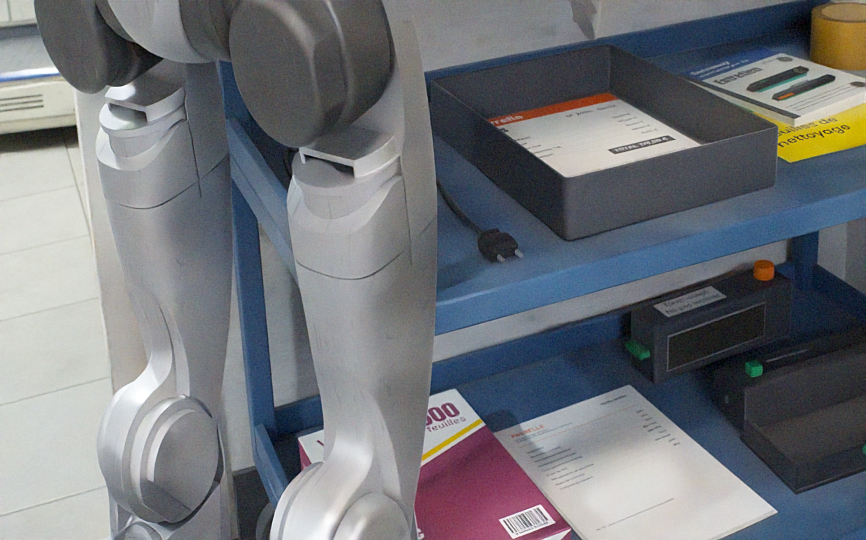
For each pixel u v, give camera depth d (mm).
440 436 1407
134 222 980
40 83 2975
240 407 1562
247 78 798
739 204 1177
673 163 1148
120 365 1640
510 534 1240
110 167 978
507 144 1214
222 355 1059
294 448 1522
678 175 1154
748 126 1235
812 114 1338
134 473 1008
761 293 1644
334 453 912
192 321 1020
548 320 1714
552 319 1716
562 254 1103
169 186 970
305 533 877
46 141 3092
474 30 1555
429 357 910
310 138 784
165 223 978
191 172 983
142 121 963
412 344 885
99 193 1569
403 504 911
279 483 1399
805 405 1488
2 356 2092
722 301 1623
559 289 1079
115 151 981
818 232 1789
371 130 850
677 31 1624
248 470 1580
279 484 1398
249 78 796
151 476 999
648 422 1514
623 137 1336
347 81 776
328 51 763
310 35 752
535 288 1069
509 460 1356
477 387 1624
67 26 913
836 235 1884
